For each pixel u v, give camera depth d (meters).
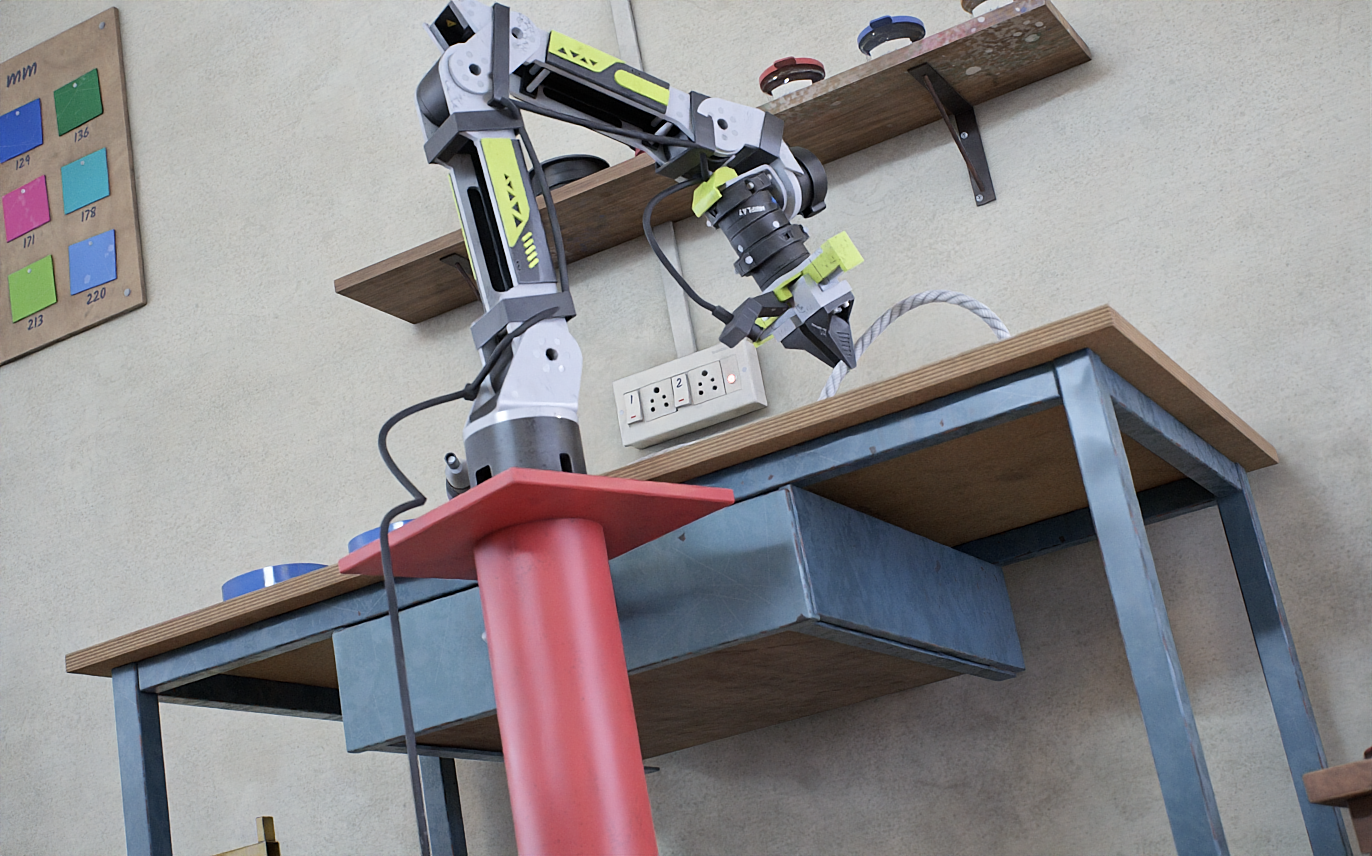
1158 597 1.512
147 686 1.953
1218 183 2.155
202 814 2.637
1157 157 2.194
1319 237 2.092
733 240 1.799
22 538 2.897
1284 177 2.122
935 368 1.588
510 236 1.619
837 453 1.651
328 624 1.864
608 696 1.489
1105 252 2.200
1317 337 2.072
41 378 2.945
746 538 1.667
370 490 2.615
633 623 1.701
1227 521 1.994
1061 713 2.119
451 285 2.533
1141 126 2.211
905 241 2.319
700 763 2.308
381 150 2.724
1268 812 1.998
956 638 1.922
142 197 2.923
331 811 2.540
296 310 2.738
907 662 1.931
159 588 2.753
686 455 1.680
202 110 2.901
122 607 2.778
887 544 1.830
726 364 2.354
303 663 2.106
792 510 1.657
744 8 2.491
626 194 2.369
